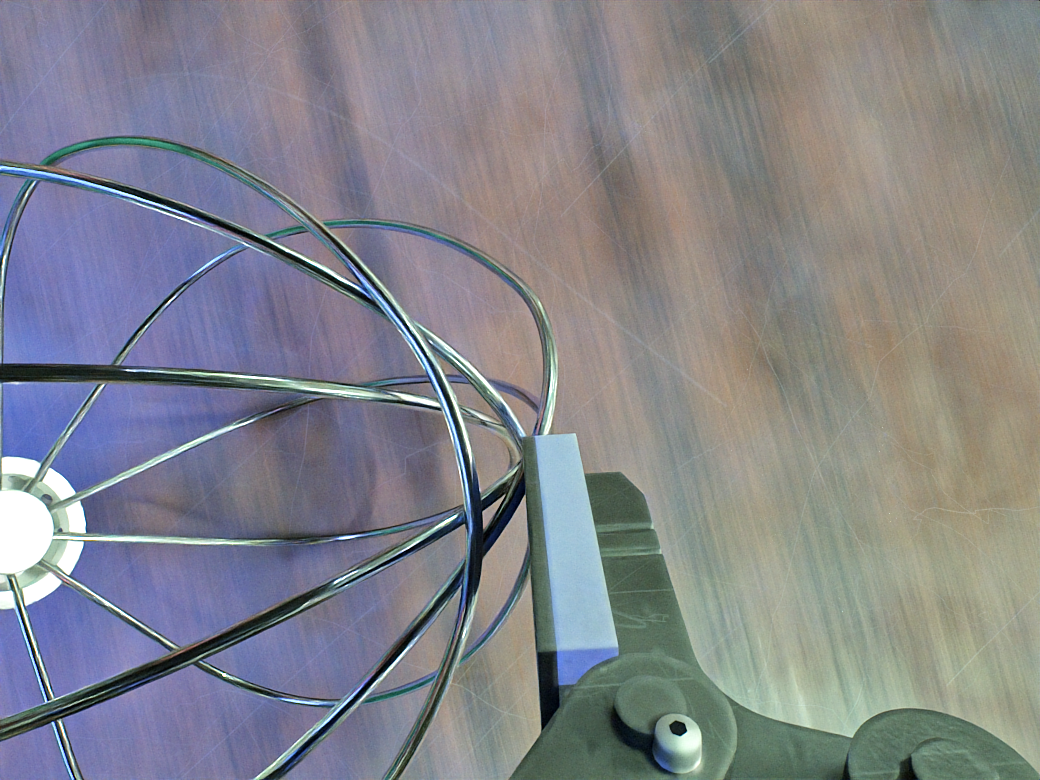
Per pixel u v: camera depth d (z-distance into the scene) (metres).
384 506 0.206
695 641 0.200
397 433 0.207
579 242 0.206
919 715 0.051
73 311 0.214
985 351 0.198
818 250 0.202
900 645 0.197
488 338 0.207
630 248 0.205
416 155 0.210
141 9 0.217
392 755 0.204
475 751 0.202
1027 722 0.194
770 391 0.201
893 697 0.196
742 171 0.204
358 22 0.212
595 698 0.054
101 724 0.209
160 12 0.216
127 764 0.208
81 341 0.214
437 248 0.208
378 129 0.211
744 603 0.199
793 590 0.199
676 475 0.202
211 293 0.212
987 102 0.201
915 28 0.203
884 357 0.200
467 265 0.208
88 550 0.211
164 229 0.214
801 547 0.199
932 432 0.198
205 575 0.209
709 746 0.050
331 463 0.208
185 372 0.083
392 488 0.207
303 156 0.212
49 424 0.213
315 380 0.089
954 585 0.196
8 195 0.217
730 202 0.204
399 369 0.208
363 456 0.207
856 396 0.200
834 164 0.203
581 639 0.061
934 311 0.199
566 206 0.207
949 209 0.200
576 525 0.074
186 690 0.208
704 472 0.201
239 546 0.209
